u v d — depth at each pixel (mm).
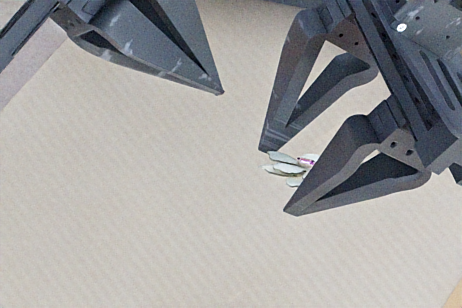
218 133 919
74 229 883
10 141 916
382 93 934
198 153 911
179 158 909
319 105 688
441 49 630
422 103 618
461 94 621
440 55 633
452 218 885
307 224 884
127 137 917
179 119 924
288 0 963
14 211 889
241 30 961
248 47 954
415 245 876
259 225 883
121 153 911
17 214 888
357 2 651
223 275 866
